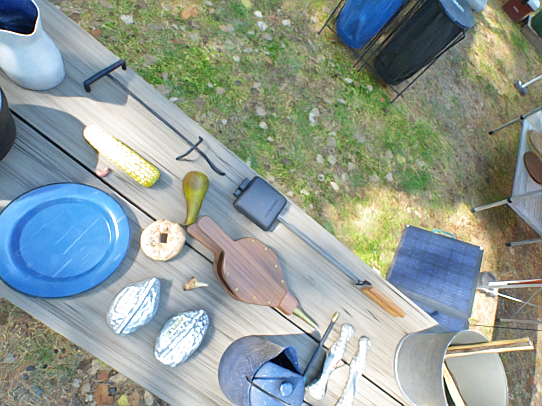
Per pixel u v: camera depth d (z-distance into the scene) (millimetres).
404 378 725
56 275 528
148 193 641
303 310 709
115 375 1127
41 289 500
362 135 2136
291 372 476
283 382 445
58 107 617
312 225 794
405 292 1730
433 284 1727
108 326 540
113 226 580
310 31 2246
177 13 1775
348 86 2240
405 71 2162
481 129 2898
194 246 648
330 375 658
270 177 1694
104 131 642
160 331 550
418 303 1675
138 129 675
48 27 659
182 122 726
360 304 782
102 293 551
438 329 869
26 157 565
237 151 1656
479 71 3283
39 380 1035
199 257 645
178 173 683
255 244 637
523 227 2679
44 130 593
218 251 656
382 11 1942
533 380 2110
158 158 674
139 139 669
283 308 659
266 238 726
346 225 1822
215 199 701
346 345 729
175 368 564
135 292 538
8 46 509
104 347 528
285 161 1774
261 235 723
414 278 1774
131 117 676
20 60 535
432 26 1846
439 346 666
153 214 632
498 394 686
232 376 517
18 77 566
